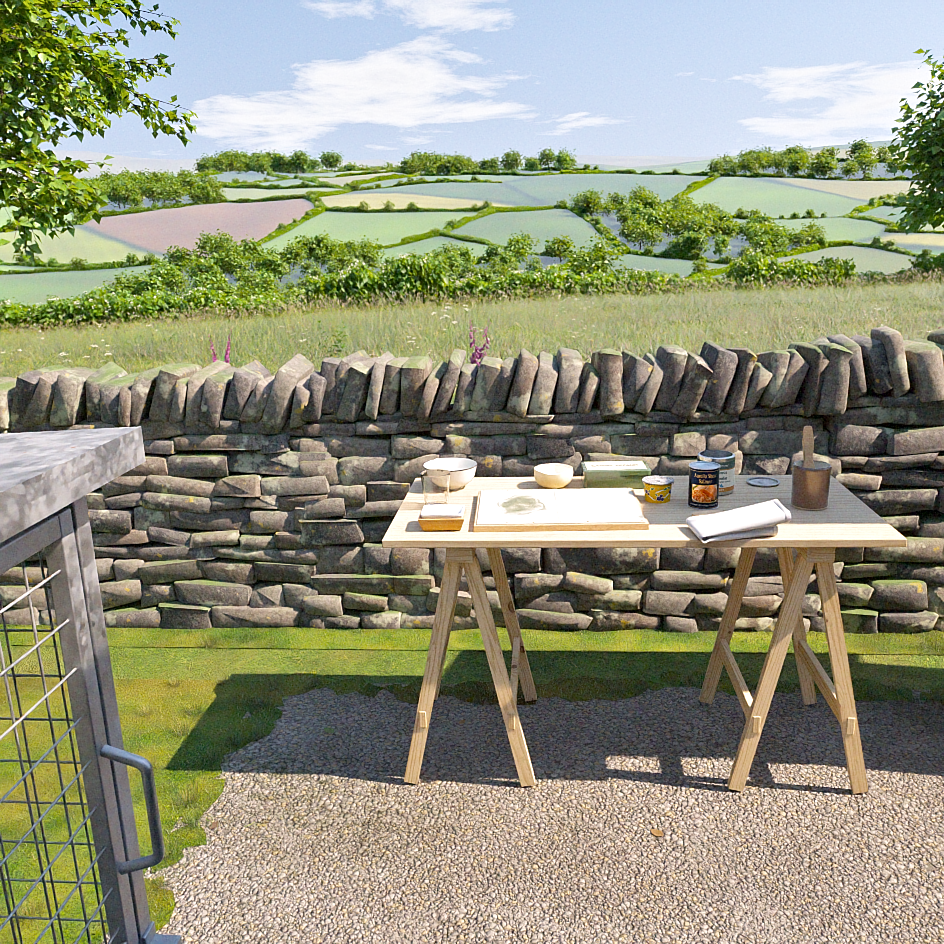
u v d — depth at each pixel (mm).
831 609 2296
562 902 2075
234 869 2220
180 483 3574
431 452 3479
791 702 2920
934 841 2236
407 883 2153
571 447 3420
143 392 3516
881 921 1983
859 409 3322
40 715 2984
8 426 3615
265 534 3601
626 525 2303
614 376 3351
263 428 3543
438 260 43820
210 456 3554
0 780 2620
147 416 3613
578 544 2247
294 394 3441
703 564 3450
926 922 1975
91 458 760
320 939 1987
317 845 2300
